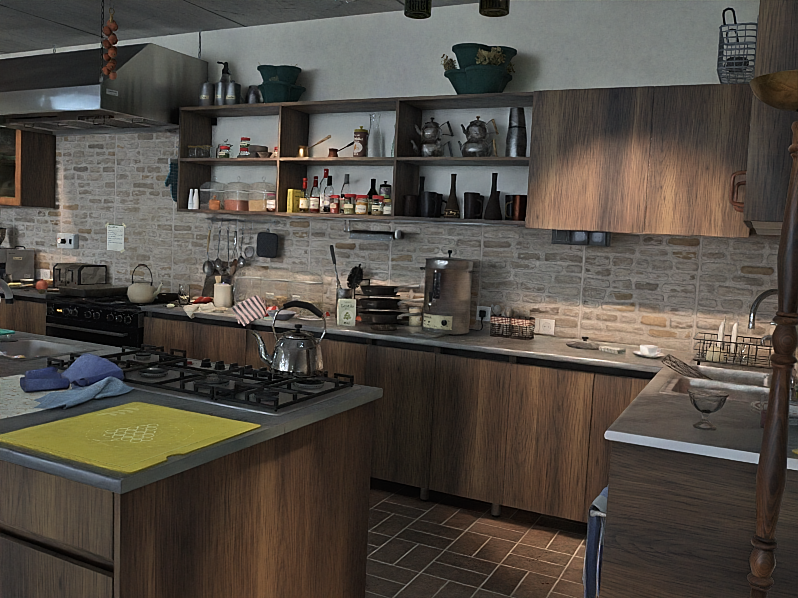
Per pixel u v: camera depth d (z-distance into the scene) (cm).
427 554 332.1
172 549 164.6
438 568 318.5
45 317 516.8
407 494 408.3
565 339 409.7
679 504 207.6
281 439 199.8
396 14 447.8
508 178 419.9
